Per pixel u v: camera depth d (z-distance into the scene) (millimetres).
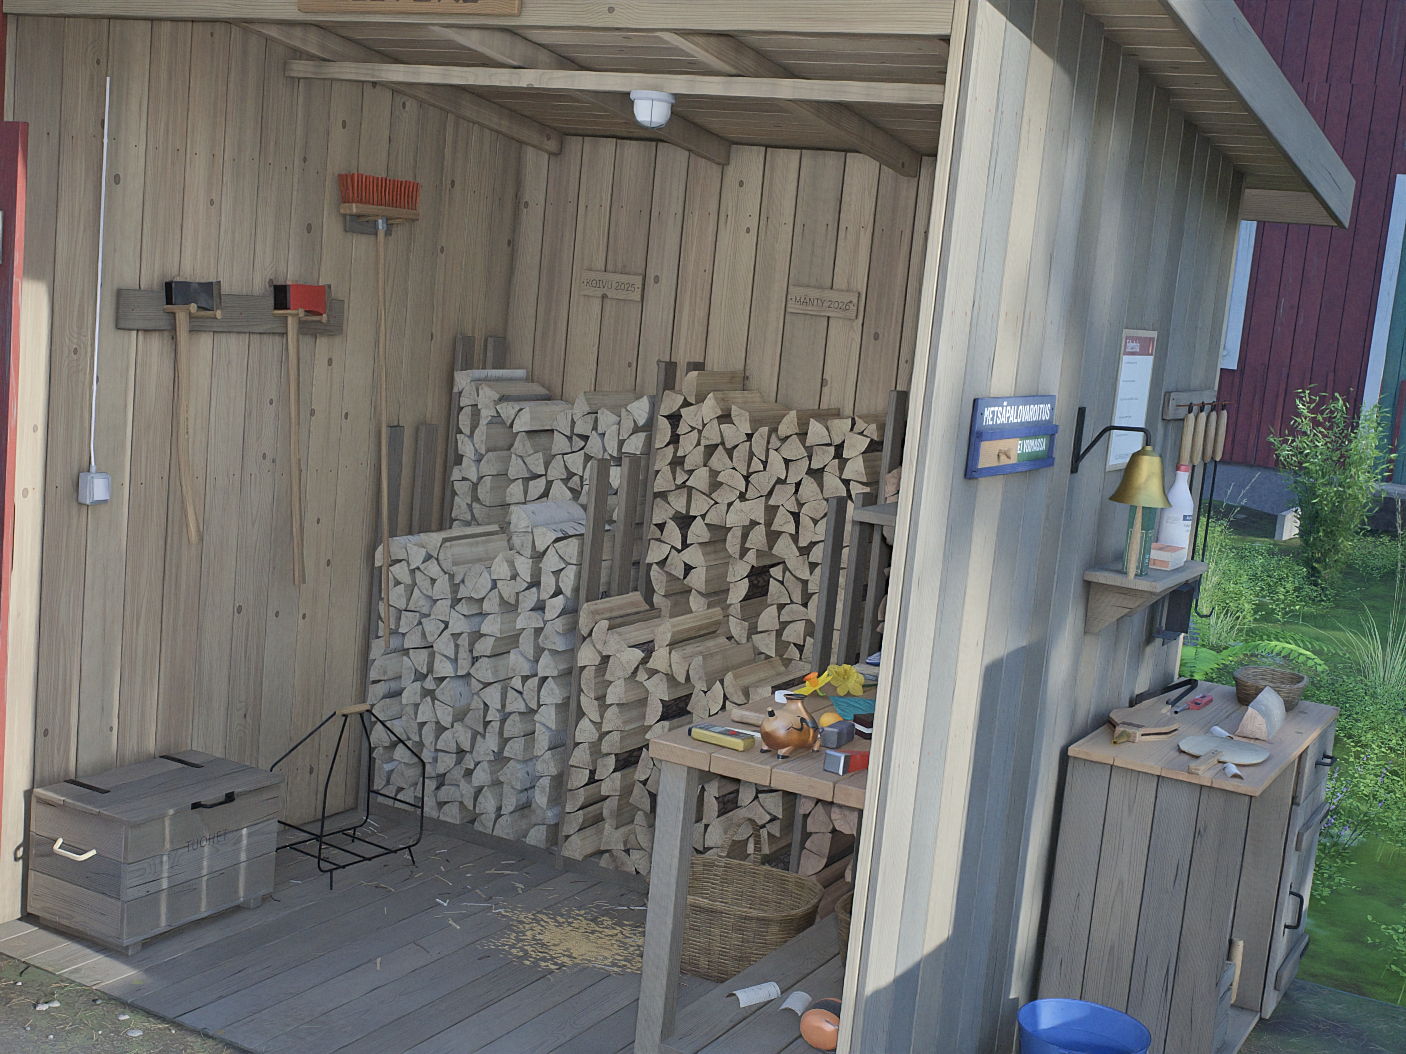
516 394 5612
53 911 4371
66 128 4188
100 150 4286
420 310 5459
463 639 5252
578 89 4366
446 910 4794
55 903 4365
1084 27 3369
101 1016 3965
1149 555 3954
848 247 5259
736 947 4433
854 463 4962
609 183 5638
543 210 5768
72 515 4384
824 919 4377
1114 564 4079
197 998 4100
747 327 5445
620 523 5195
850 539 4842
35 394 4228
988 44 2952
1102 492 3977
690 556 5241
